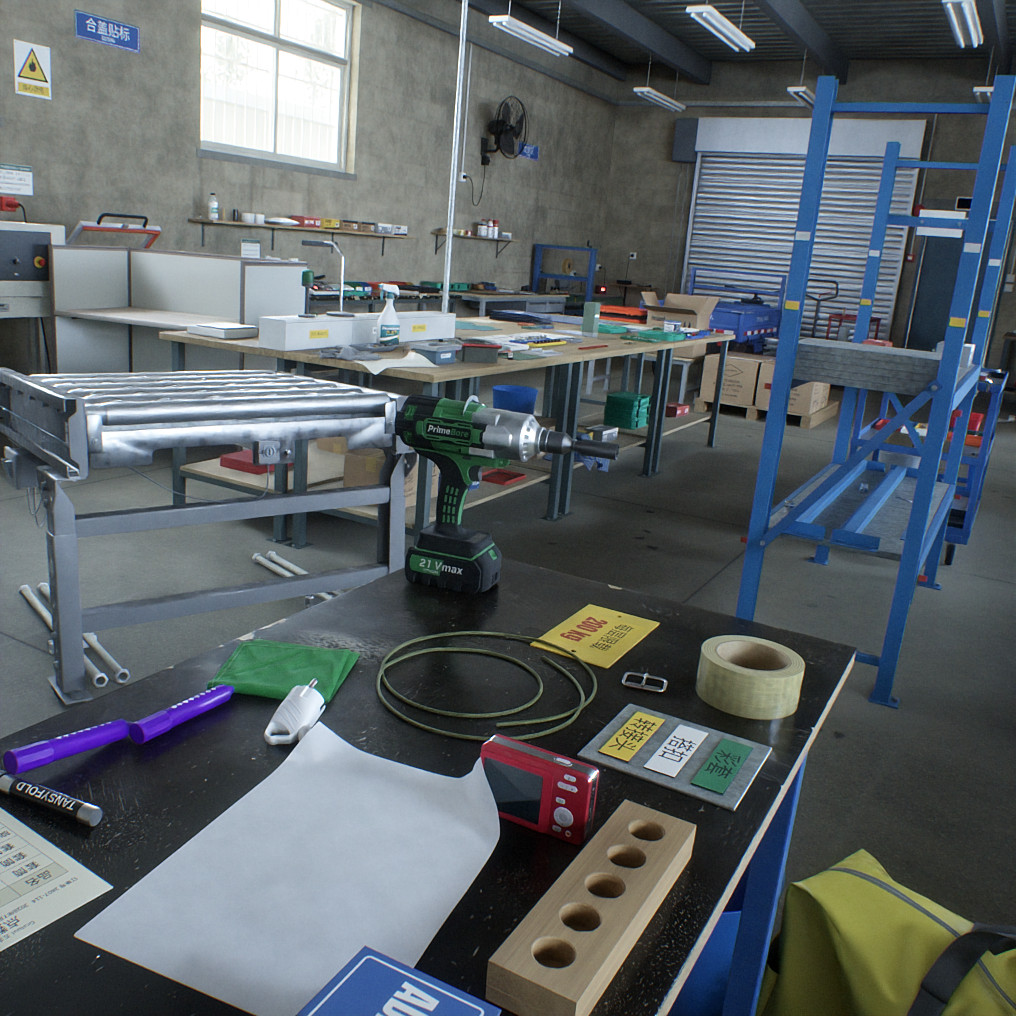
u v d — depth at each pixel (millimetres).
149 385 2891
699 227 12420
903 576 2764
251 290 4685
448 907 659
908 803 2323
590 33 10963
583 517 4650
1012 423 9188
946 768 2506
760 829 797
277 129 7581
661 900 682
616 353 4747
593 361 8720
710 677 999
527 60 10369
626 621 1211
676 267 12620
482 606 1228
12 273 4923
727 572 3989
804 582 3938
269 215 7560
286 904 647
